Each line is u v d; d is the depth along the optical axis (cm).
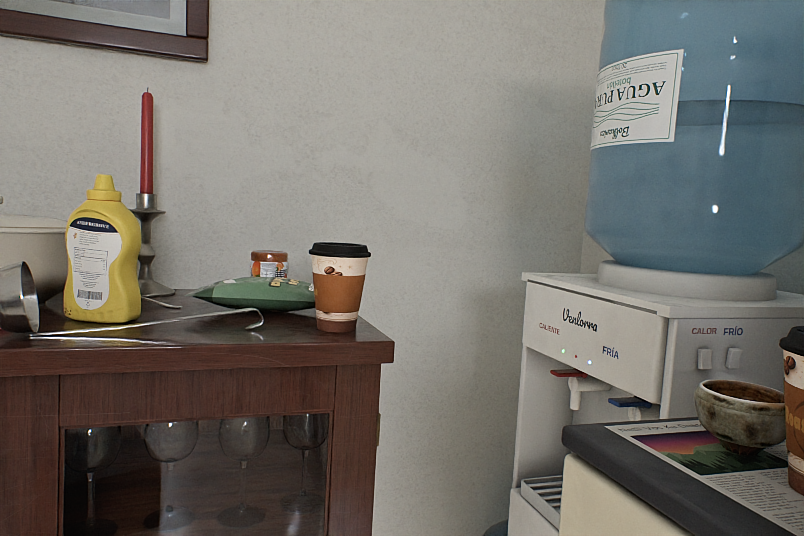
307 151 117.6
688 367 66.6
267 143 115.1
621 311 72.1
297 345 73.9
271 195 116.4
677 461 49.1
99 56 104.7
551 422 97.5
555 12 131.2
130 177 108.3
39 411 66.8
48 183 104.4
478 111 128.1
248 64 112.5
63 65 103.2
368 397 78.9
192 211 112.2
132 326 74.0
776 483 46.2
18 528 67.5
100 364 67.1
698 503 42.1
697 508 41.5
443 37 123.8
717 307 67.0
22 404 66.2
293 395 75.7
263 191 115.8
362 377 78.3
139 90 107.2
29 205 103.9
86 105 104.9
